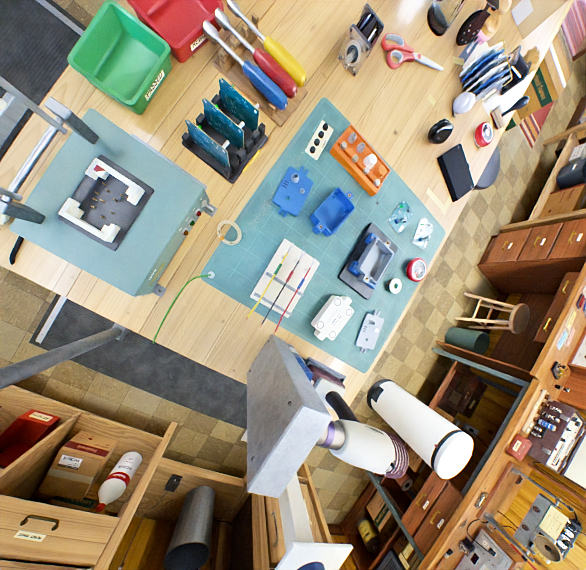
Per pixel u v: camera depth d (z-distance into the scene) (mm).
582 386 1155
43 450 770
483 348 1649
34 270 279
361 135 387
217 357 381
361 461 235
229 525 1285
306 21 335
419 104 428
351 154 378
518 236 1600
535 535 886
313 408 174
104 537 599
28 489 823
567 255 1242
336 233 412
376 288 460
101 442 946
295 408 176
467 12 431
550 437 1022
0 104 157
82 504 887
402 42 385
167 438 1097
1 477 596
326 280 421
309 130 366
